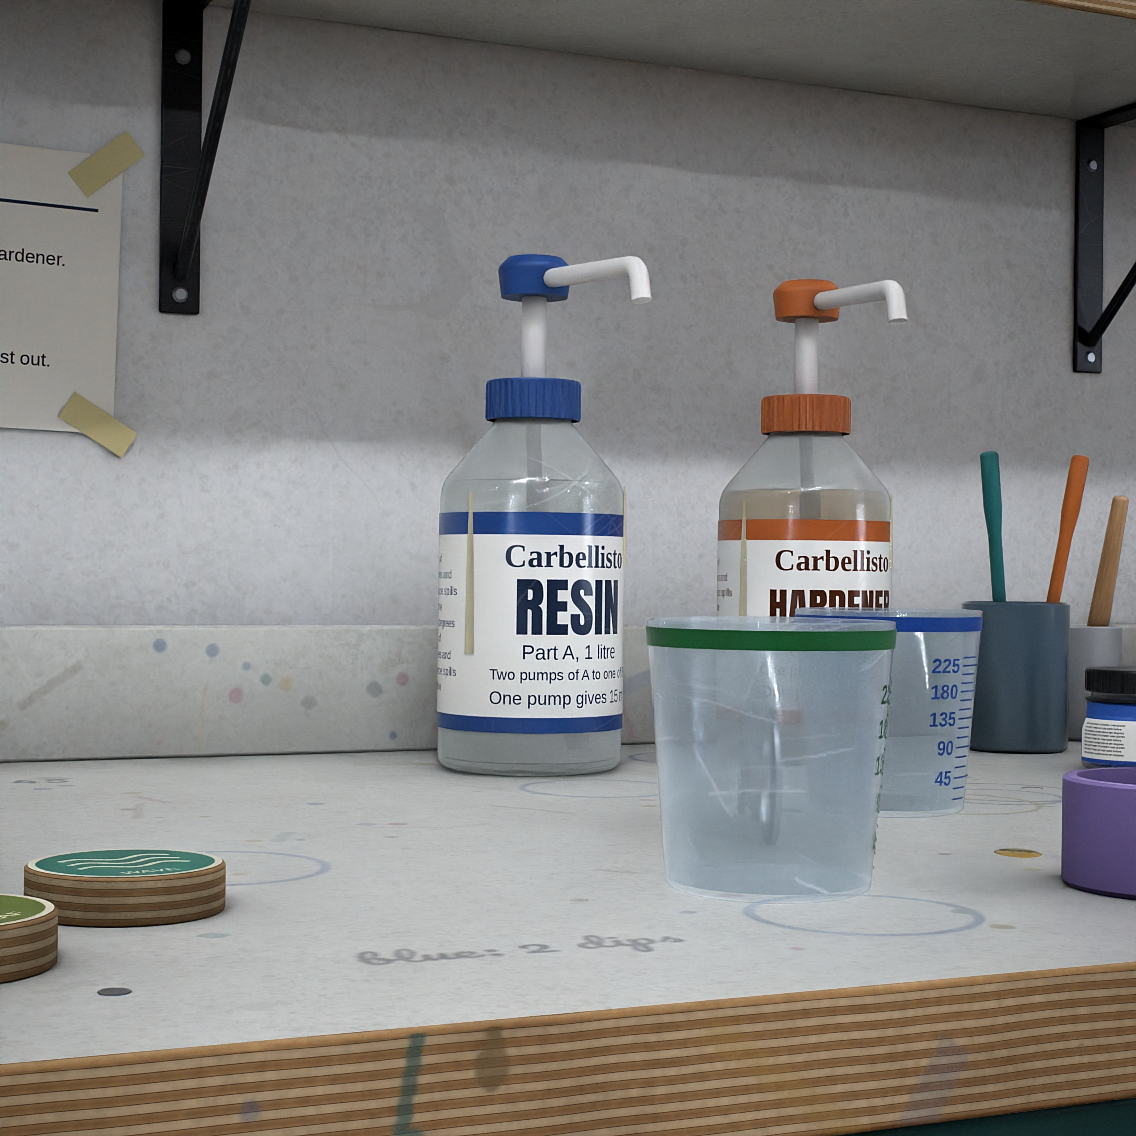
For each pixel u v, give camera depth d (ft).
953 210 4.189
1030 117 4.272
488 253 3.748
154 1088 1.332
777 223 4.011
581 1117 1.464
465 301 3.729
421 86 3.690
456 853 2.281
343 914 1.870
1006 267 4.247
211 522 3.528
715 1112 1.511
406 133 3.678
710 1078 1.509
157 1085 1.333
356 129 3.638
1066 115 4.269
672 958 1.676
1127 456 4.386
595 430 3.843
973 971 1.635
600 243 3.845
